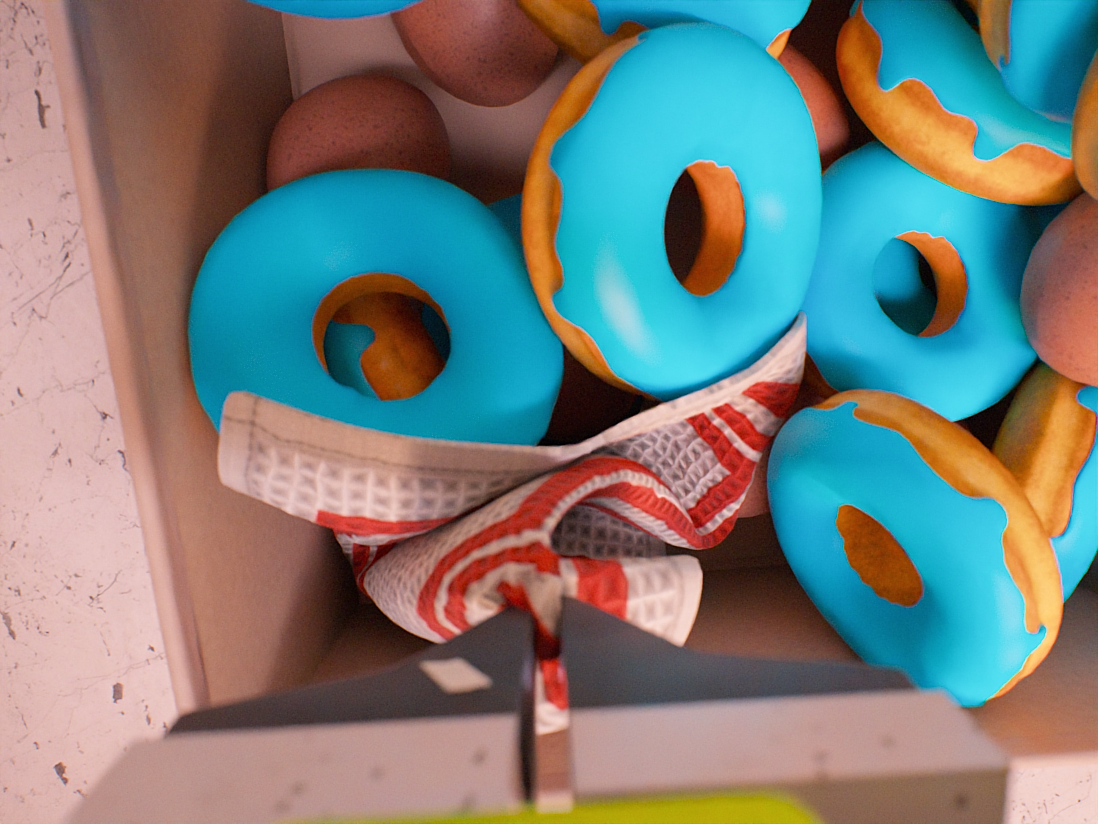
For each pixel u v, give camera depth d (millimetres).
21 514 316
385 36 281
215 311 177
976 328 238
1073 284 198
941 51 195
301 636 249
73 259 297
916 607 205
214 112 213
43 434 310
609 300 167
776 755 63
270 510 231
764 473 260
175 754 68
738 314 197
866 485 191
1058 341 207
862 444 192
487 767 64
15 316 301
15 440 310
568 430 235
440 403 182
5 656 328
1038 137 194
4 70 283
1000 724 200
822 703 70
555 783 186
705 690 78
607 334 172
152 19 181
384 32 281
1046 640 181
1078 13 147
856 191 223
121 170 163
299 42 281
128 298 161
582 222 159
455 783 62
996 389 236
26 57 283
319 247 186
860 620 225
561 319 180
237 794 62
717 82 165
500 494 186
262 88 253
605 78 159
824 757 63
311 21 280
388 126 232
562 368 196
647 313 171
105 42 160
